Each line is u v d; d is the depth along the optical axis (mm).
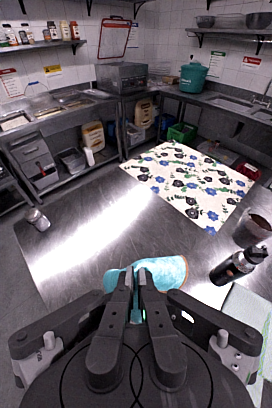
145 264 146
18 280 1244
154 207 634
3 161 1353
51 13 1249
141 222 587
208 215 606
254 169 1731
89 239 541
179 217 601
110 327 70
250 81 1632
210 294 423
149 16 1831
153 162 837
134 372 52
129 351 61
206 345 76
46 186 1759
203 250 512
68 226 576
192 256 499
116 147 2642
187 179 746
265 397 275
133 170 791
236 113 1417
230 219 593
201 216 603
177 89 1972
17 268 1312
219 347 66
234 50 1566
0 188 1372
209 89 2025
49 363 58
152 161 843
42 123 1284
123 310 80
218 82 1890
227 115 1519
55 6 1235
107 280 248
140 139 2342
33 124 1238
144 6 1710
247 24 1220
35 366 56
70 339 78
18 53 1283
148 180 741
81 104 1695
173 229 567
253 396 274
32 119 1314
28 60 1370
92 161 1982
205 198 665
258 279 442
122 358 57
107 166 2287
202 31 1478
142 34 1941
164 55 2217
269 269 460
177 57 2097
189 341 65
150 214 612
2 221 1647
